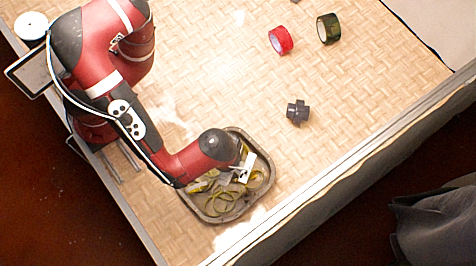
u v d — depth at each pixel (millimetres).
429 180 2628
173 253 1616
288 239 1474
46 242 2508
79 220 2549
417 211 1409
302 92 1839
